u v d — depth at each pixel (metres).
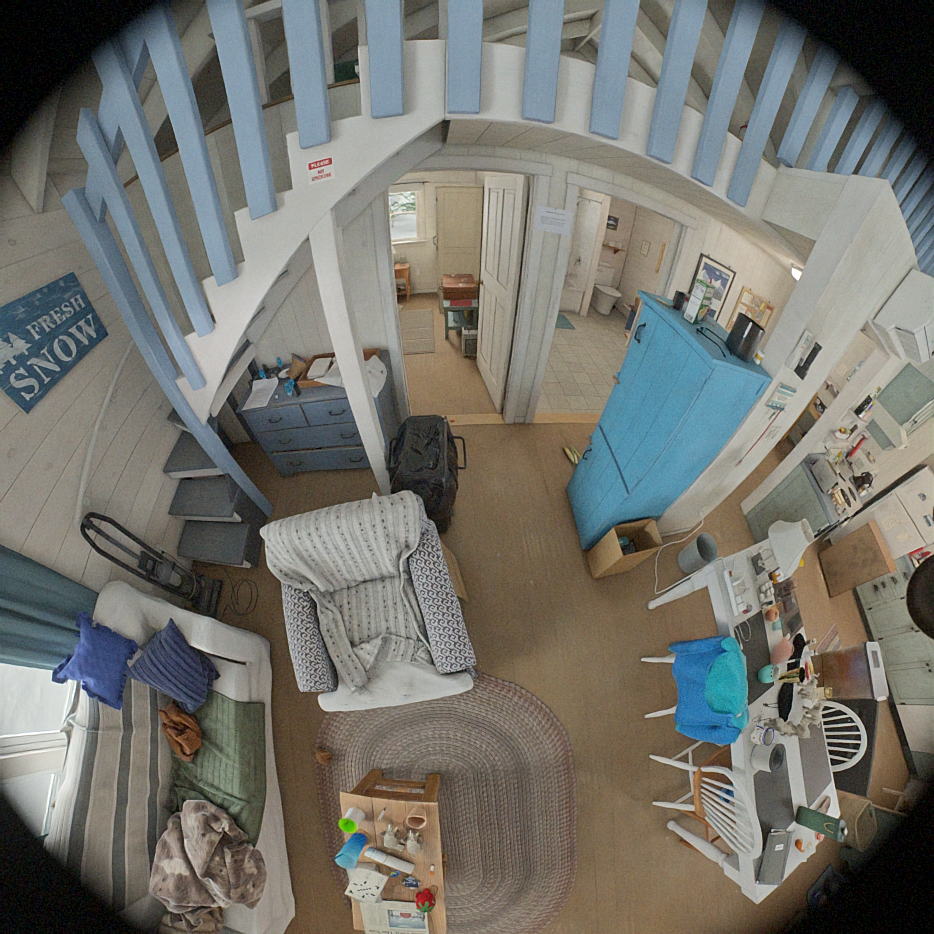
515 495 2.151
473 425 2.546
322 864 0.477
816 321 0.415
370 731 1.183
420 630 1.178
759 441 1.026
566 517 2.049
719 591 0.968
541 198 1.080
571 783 0.950
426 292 4.378
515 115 0.368
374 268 1.409
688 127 0.265
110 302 0.648
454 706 1.317
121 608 0.651
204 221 0.429
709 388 0.765
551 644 1.541
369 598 1.274
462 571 1.821
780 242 0.462
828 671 0.602
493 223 1.662
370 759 1.064
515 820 0.809
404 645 1.162
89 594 0.547
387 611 1.247
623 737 1.107
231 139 0.462
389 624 1.213
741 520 1.982
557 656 1.494
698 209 0.907
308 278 1.370
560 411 2.679
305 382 1.626
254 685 1.074
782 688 0.550
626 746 1.061
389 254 1.356
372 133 0.394
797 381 0.667
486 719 1.267
